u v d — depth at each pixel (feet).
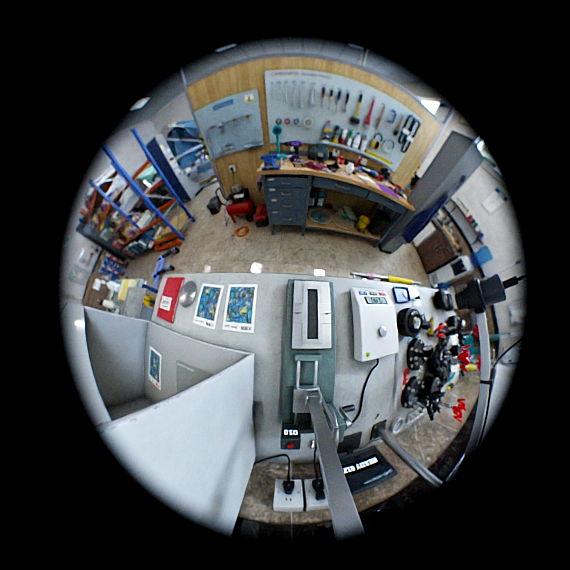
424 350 0.804
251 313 1.186
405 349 1.039
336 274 4.320
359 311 1.040
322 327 1.007
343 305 1.242
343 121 1.462
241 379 0.667
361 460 0.383
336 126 1.626
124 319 0.536
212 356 0.927
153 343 0.861
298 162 2.512
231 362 0.926
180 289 1.240
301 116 1.526
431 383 0.648
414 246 5.449
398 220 3.089
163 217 3.108
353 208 4.937
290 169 2.205
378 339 0.934
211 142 1.875
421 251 4.816
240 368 0.675
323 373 0.921
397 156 1.837
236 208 4.418
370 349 0.904
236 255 4.531
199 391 0.270
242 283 1.303
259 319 1.174
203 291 1.251
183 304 1.150
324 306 1.072
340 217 4.653
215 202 5.092
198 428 0.190
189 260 4.487
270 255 4.532
